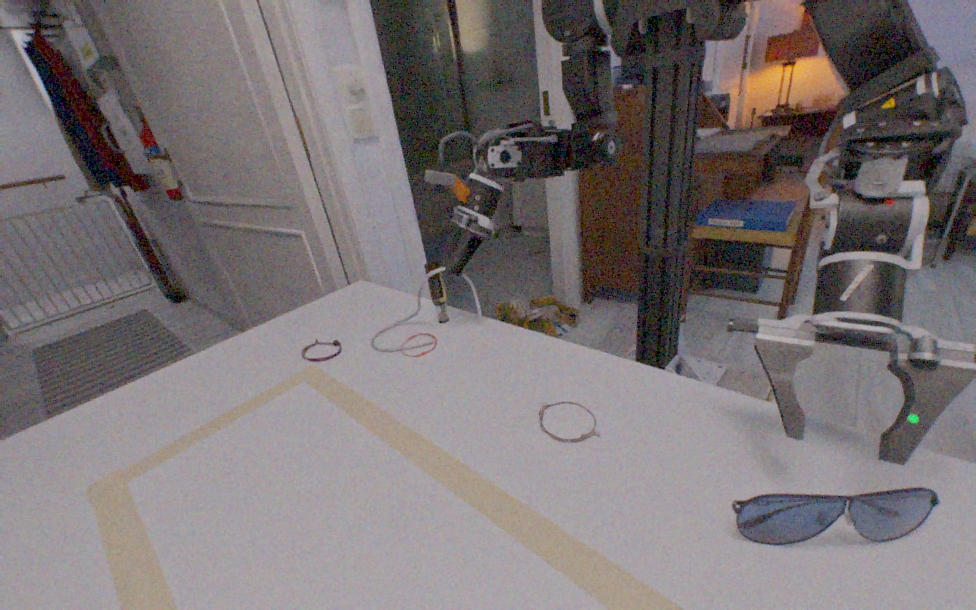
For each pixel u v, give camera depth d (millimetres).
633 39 628
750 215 1649
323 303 889
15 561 406
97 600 359
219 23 963
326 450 487
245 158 1174
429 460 452
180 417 585
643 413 473
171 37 1115
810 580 301
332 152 1000
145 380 692
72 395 2047
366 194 1088
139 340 2539
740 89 4132
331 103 964
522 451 446
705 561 322
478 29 3413
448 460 448
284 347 732
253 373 666
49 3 2052
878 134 361
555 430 467
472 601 318
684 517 356
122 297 3356
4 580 389
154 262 3027
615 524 359
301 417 549
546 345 626
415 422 510
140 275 3896
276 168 1096
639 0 539
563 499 387
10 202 3405
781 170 4141
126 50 1310
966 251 2172
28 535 433
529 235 3414
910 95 425
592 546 344
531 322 2108
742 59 3967
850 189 348
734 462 399
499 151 587
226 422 560
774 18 3979
